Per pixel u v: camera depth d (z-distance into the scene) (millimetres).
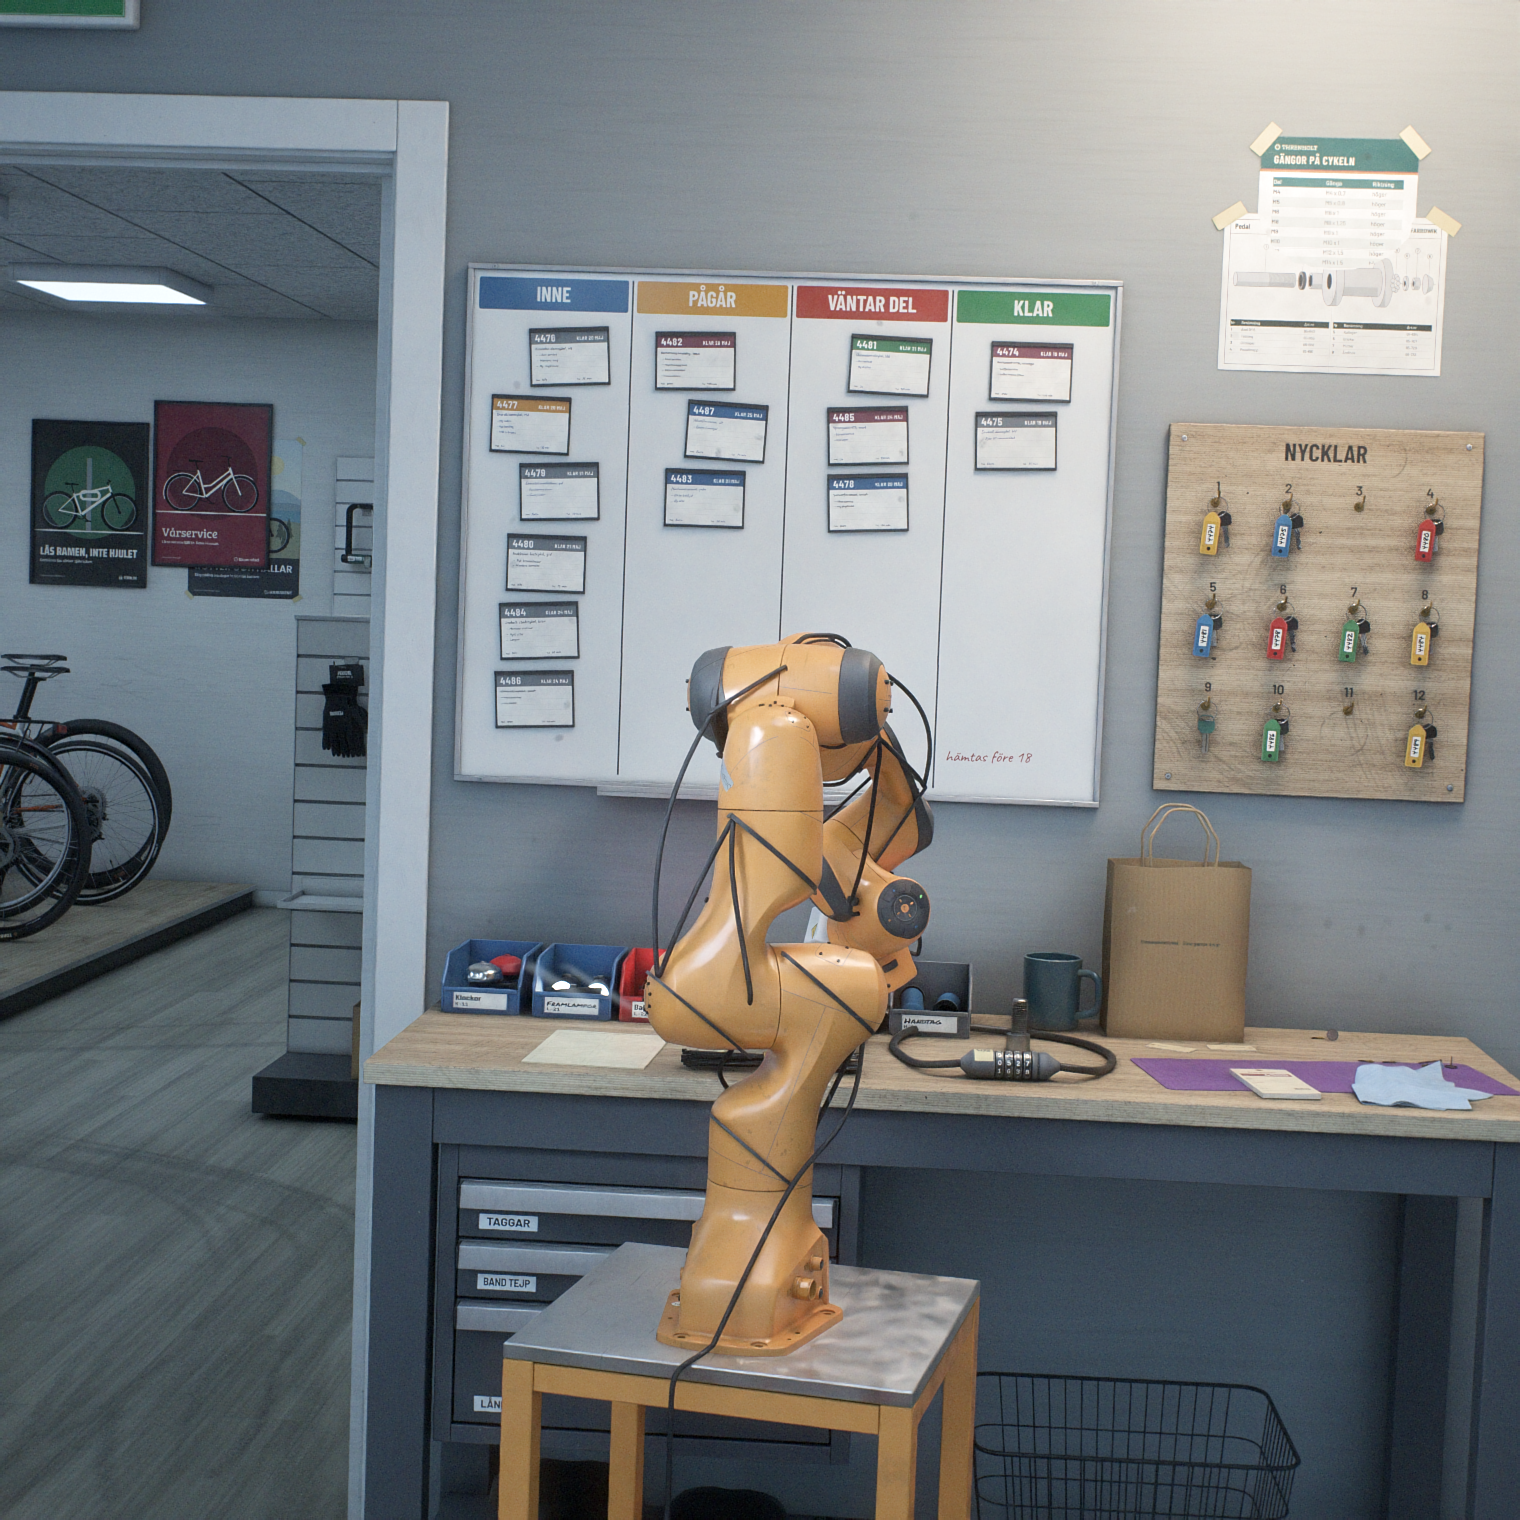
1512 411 3175
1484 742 3206
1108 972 3179
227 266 8668
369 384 10315
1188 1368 3288
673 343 3229
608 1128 2775
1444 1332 3184
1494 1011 3228
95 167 3349
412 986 3314
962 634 3231
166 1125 6264
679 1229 2790
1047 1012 3136
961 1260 3300
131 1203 5478
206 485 10388
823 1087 2439
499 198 3248
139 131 3262
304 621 6611
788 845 2401
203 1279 4908
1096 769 3226
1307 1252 3266
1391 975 3234
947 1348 2429
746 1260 2370
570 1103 2776
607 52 3225
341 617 6598
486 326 3248
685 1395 2293
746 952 2384
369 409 10322
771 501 3237
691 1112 2767
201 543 10406
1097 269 3200
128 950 8840
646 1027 3061
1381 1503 3282
